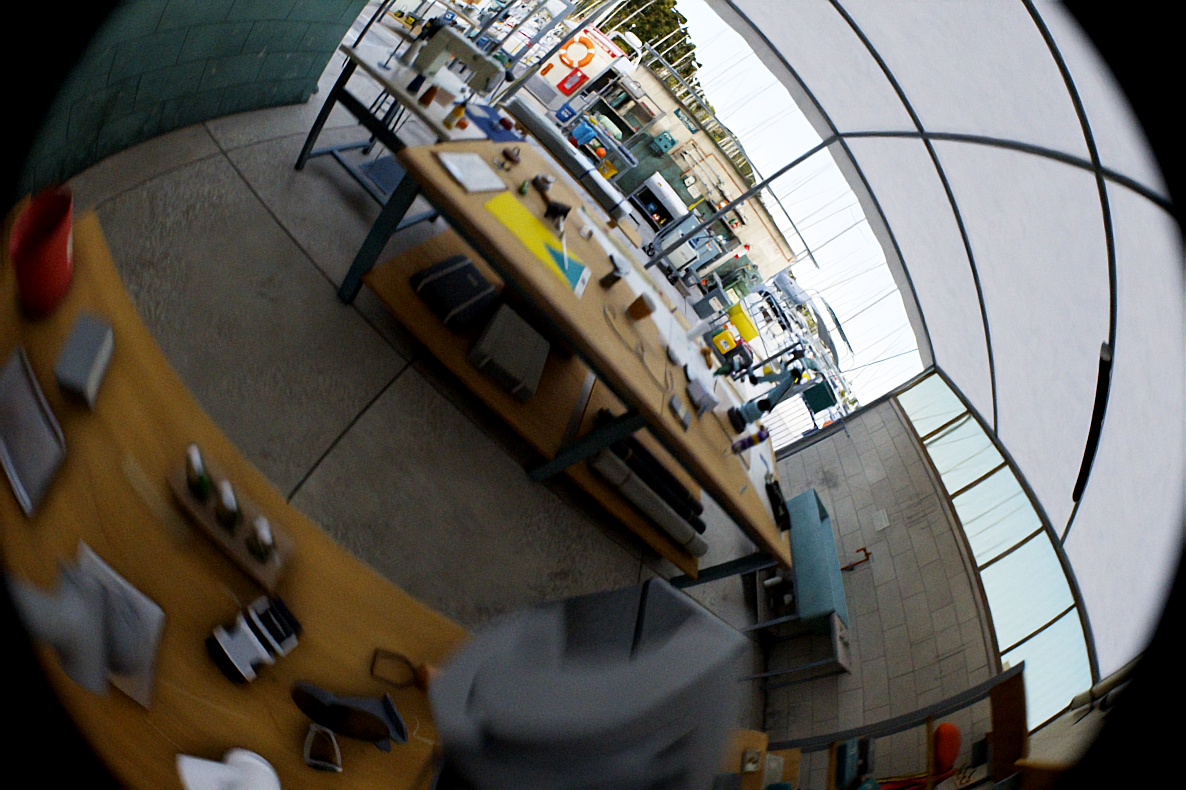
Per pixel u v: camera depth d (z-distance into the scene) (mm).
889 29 853
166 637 173
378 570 1139
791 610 2995
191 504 254
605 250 1912
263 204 1305
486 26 2402
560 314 1278
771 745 870
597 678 96
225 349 995
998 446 2208
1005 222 1034
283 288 1284
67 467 125
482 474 1705
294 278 1344
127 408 234
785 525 1942
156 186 771
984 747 628
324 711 257
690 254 5638
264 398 1073
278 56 1122
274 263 1279
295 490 1046
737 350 5631
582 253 1663
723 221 7190
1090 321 596
